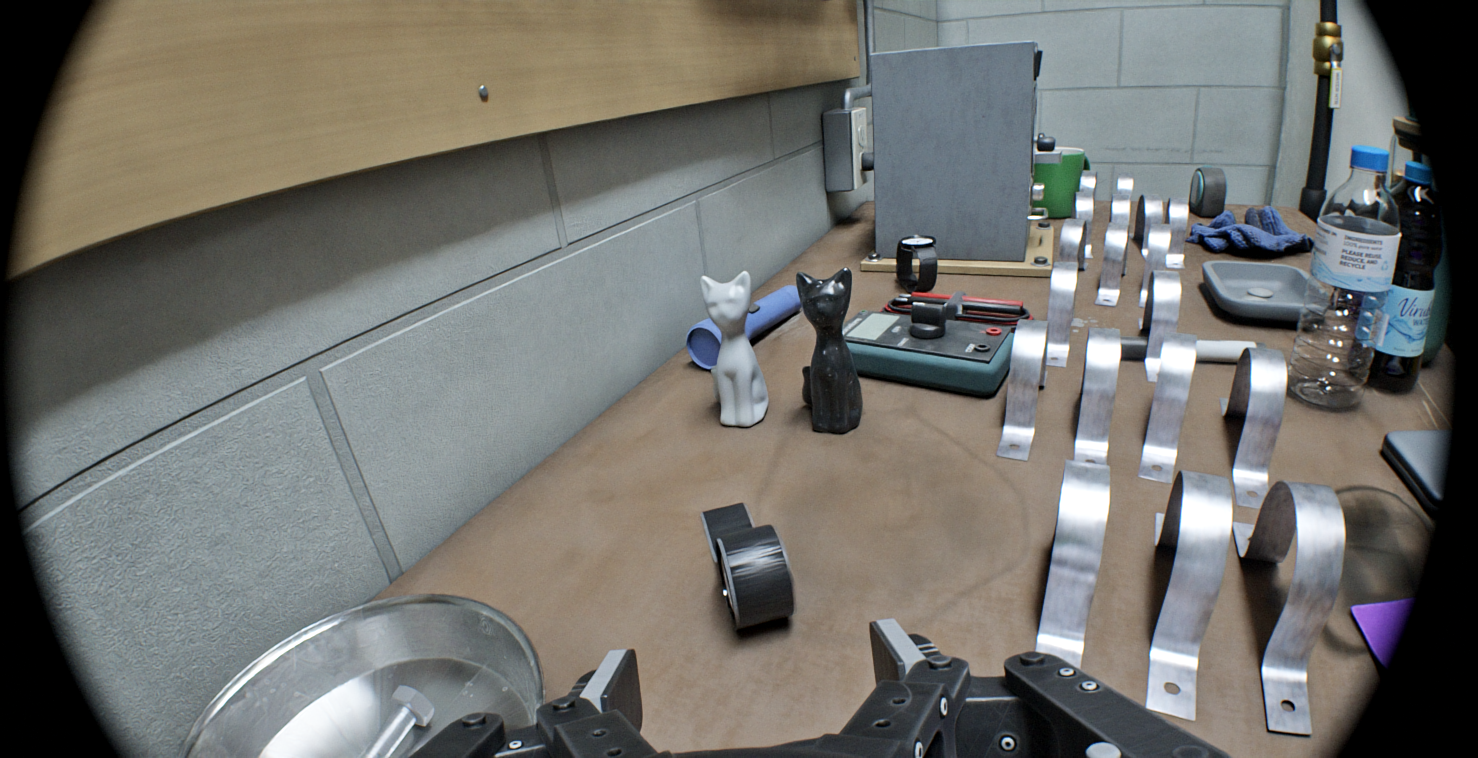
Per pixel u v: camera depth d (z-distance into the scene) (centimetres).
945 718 10.8
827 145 94.2
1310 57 106.3
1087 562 25.0
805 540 34.9
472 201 38.5
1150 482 35.5
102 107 19.4
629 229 53.3
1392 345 38.1
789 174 84.0
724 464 42.7
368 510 33.8
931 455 40.9
